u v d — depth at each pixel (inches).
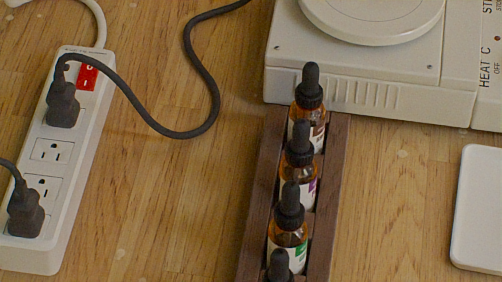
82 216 42.87
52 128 43.55
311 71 41.11
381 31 44.03
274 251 36.21
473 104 44.59
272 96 45.67
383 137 45.66
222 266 41.67
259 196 41.84
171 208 43.21
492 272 41.52
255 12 49.82
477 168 44.66
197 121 45.90
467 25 45.52
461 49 44.69
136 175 44.13
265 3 50.19
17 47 48.13
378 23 44.29
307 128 39.50
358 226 42.94
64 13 49.45
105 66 41.71
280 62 44.38
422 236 42.74
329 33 44.41
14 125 45.50
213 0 50.21
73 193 42.05
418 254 42.24
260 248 40.43
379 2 45.01
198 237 42.43
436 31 45.27
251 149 45.09
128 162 44.51
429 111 45.07
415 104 44.92
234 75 47.50
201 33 48.94
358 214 43.28
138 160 44.59
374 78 44.30
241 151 45.01
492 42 46.24
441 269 41.86
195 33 48.93
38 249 40.26
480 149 44.95
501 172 44.57
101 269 41.44
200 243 42.26
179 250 42.05
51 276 41.20
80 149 42.96
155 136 45.36
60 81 42.42
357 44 44.70
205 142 45.24
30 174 42.17
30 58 47.76
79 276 41.23
